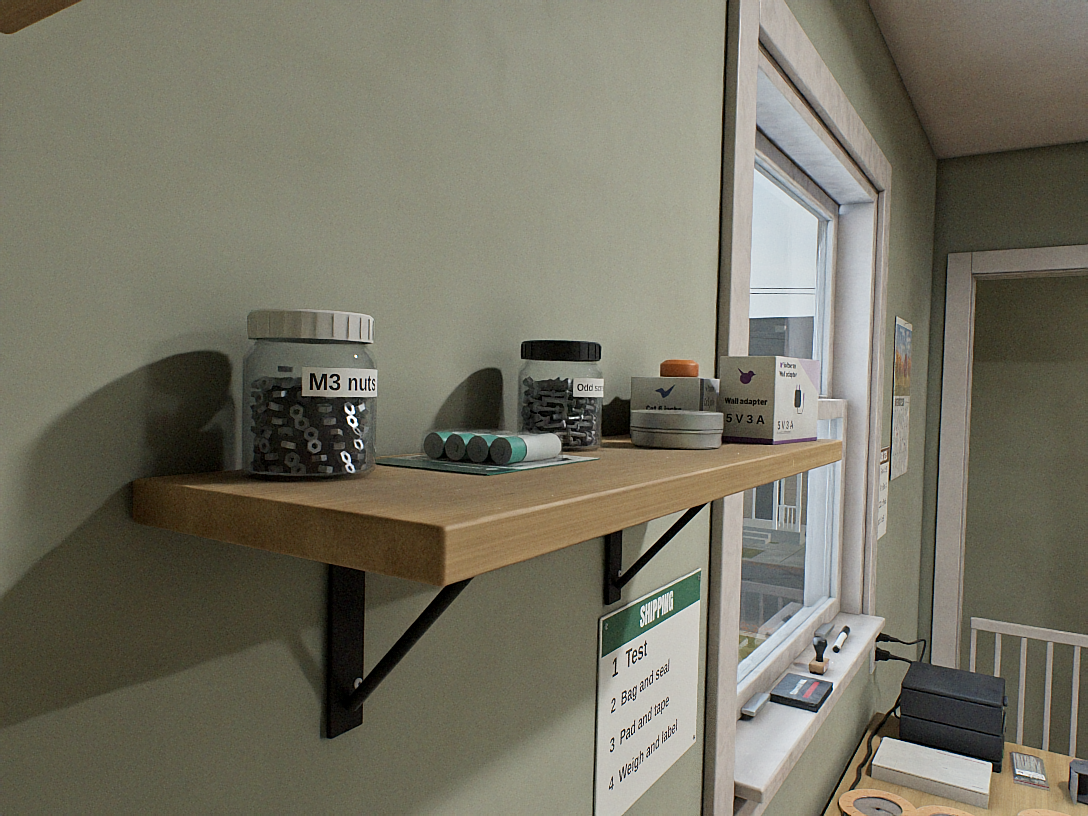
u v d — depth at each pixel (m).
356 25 0.421
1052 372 3.307
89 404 0.311
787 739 1.102
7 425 0.286
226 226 0.359
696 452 0.524
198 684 0.356
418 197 0.468
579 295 0.634
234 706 0.373
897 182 1.930
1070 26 1.633
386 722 0.462
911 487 2.361
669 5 0.759
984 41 1.711
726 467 0.443
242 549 0.373
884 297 1.745
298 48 0.390
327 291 0.411
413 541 0.239
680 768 0.860
